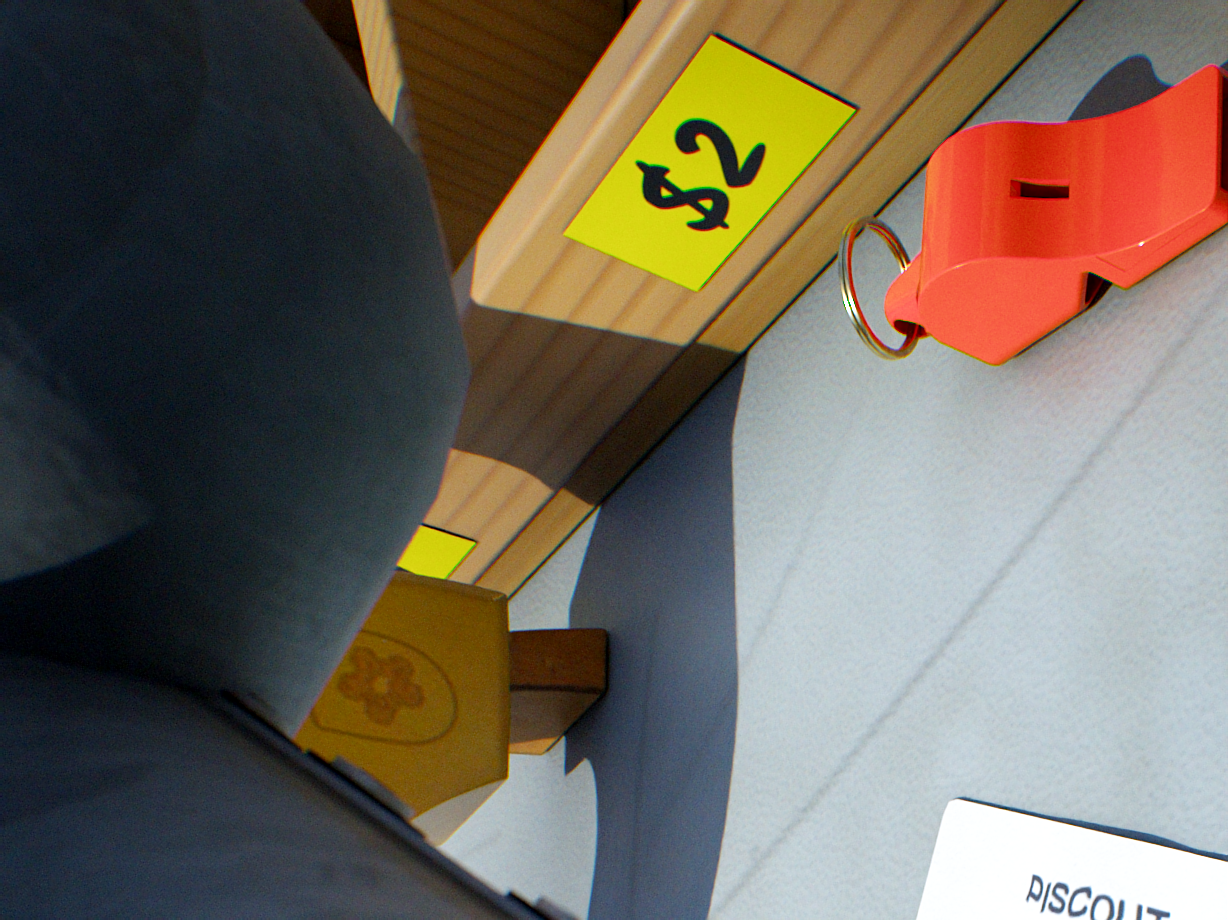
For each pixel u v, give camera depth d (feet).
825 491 0.863
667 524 1.008
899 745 0.766
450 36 1.008
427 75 0.990
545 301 0.913
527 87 1.030
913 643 0.772
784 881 0.826
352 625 0.175
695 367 0.971
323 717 0.912
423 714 0.947
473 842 1.168
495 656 0.987
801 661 0.851
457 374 0.168
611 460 1.048
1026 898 0.669
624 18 1.093
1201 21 0.685
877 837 0.767
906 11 0.751
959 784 0.724
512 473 1.052
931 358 0.804
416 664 0.955
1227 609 0.612
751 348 0.961
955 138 0.694
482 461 1.040
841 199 0.856
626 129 0.807
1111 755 0.648
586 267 0.891
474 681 0.973
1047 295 0.692
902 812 0.755
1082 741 0.663
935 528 0.775
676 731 0.949
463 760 0.951
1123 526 0.667
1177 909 0.601
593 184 0.838
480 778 0.954
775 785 0.849
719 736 0.907
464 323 0.928
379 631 0.949
